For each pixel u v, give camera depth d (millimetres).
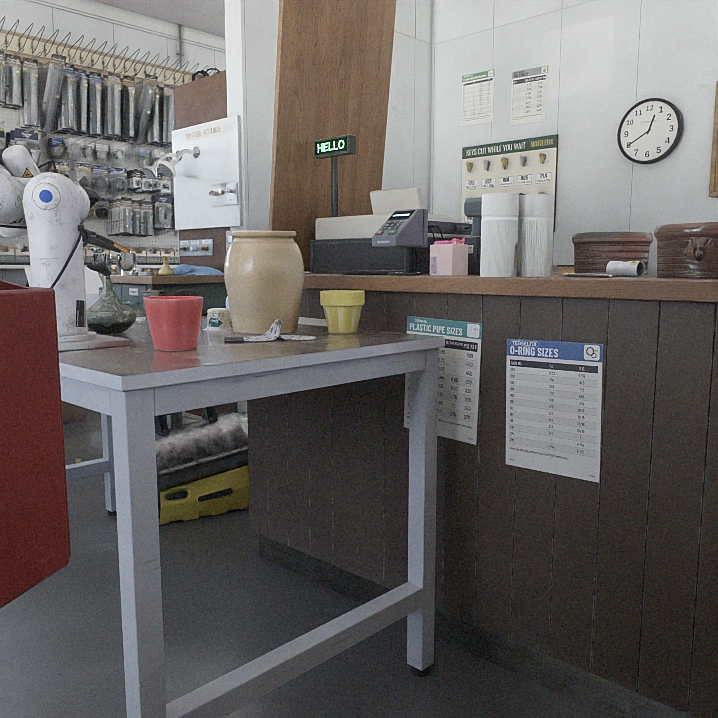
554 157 3633
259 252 1543
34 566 185
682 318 1250
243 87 3180
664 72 3230
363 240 2034
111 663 1664
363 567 1889
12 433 176
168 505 2521
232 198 3269
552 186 3657
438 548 1699
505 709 1491
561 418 1434
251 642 1756
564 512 1452
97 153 4591
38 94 4225
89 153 4511
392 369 1421
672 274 1363
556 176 3644
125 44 4735
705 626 1276
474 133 3970
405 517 1764
